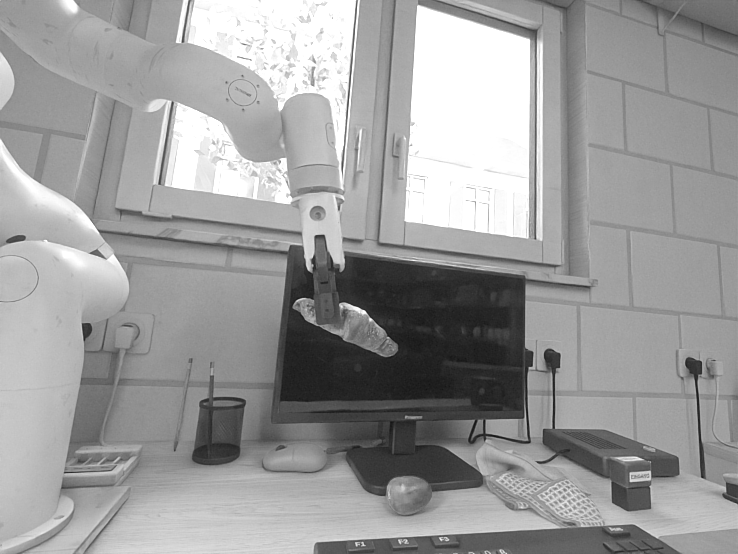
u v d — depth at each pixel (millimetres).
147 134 816
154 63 394
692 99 1216
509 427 896
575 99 1143
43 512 372
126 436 690
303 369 600
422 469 613
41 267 364
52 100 729
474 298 724
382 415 635
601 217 1053
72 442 657
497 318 736
